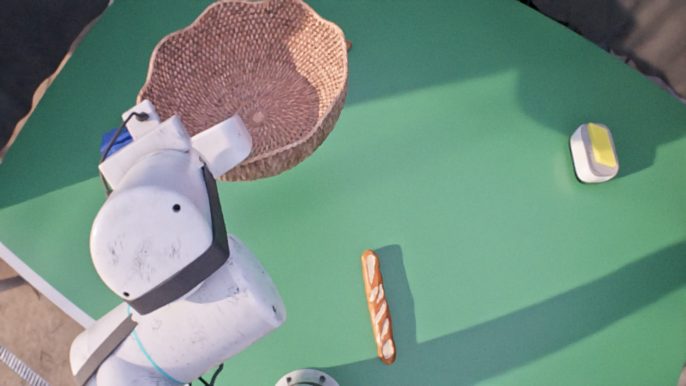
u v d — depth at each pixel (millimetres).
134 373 368
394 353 959
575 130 1135
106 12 1201
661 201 1092
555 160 1110
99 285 996
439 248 1044
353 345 983
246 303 381
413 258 1036
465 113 1135
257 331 397
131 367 371
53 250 1013
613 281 1031
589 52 1207
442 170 1093
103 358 370
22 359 1773
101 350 375
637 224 1072
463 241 1050
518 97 1153
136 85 1135
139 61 1154
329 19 1198
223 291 379
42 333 1814
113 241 321
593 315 1008
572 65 1190
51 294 987
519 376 970
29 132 1094
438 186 1082
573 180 1098
